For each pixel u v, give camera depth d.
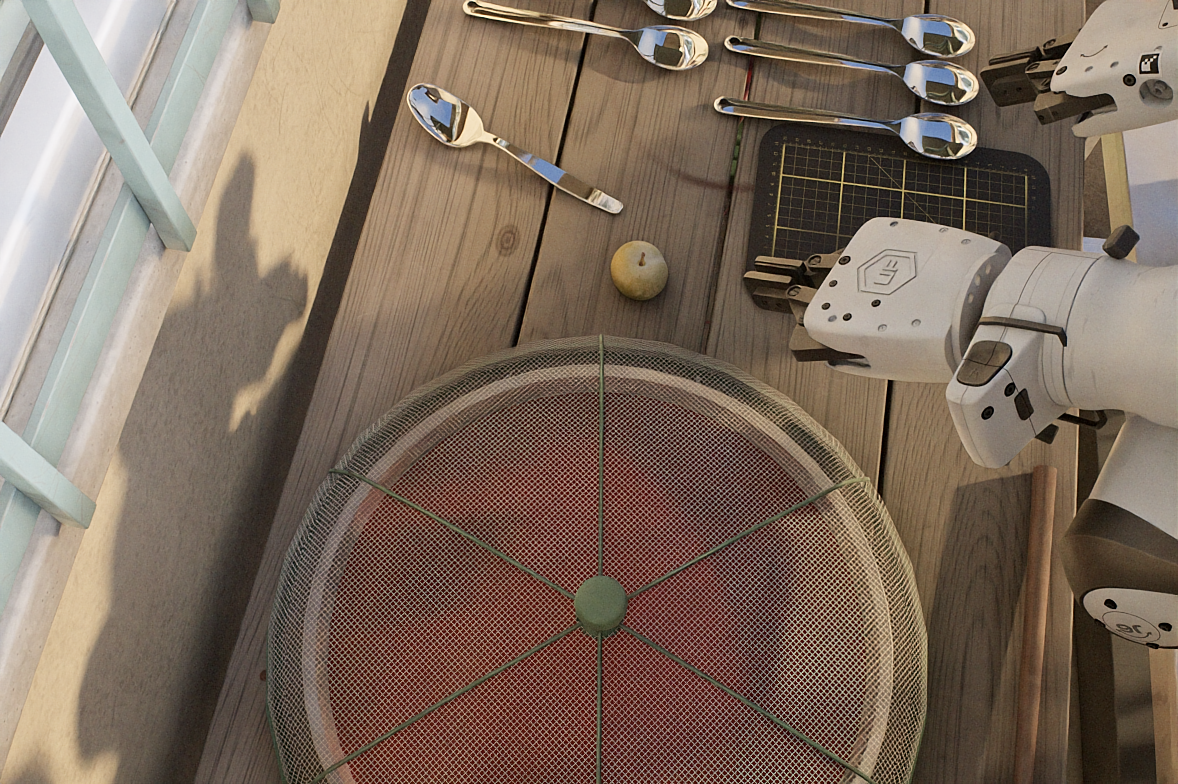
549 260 0.945
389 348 0.913
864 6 1.050
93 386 0.528
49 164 0.524
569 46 1.029
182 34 0.605
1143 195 1.206
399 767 0.780
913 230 0.750
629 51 1.027
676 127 0.996
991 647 0.827
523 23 1.028
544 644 0.737
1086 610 0.672
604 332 0.920
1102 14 0.776
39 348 0.535
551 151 0.986
